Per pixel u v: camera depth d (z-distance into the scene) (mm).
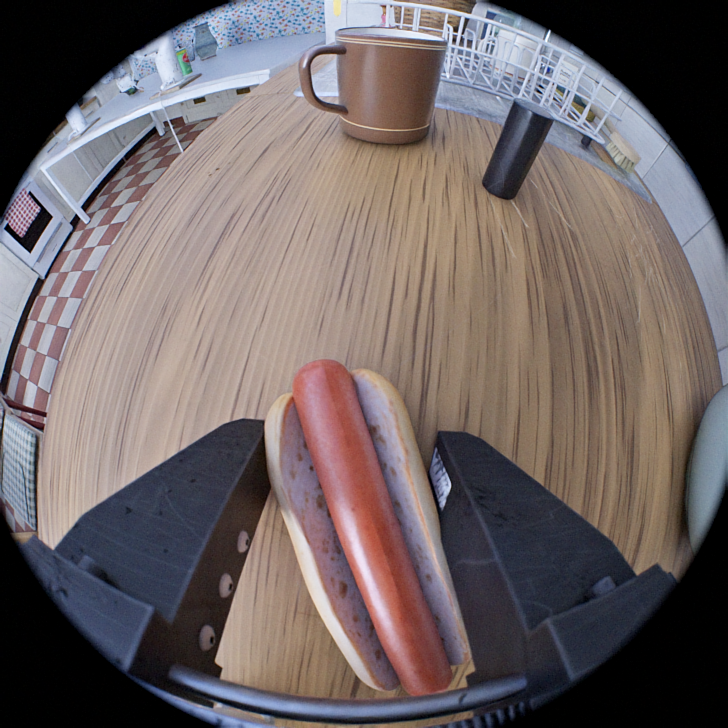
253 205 153
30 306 1133
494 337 128
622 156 202
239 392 118
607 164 210
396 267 139
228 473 64
